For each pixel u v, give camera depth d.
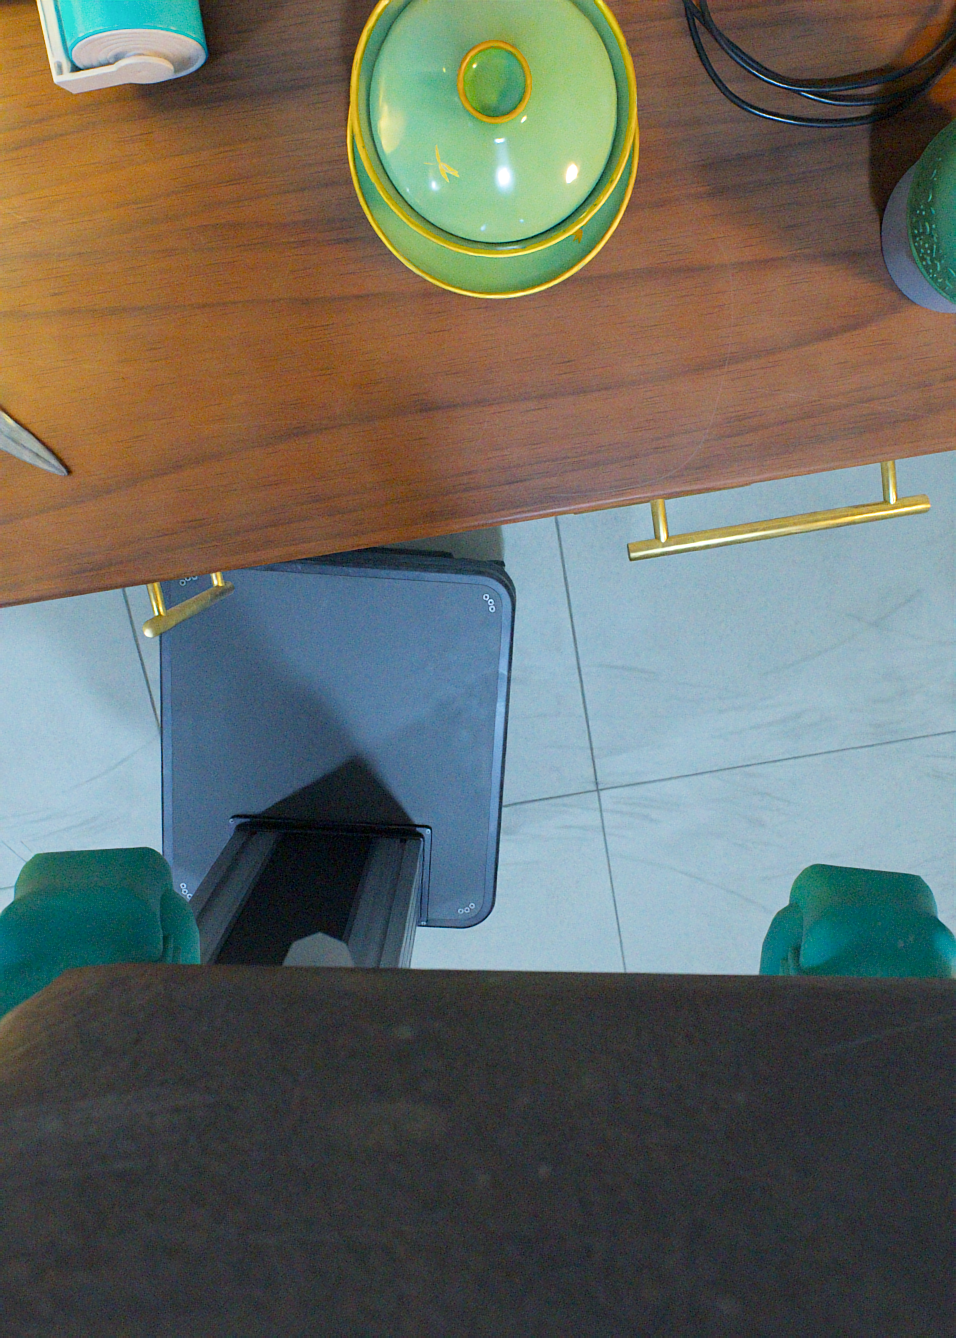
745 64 0.417
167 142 0.426
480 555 1.367
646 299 0.446
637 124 0.409
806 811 1.468
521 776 1.441
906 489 1.367
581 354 0.451
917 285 0.429
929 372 0.458
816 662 1.417
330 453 0.457
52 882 0.097
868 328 0.452
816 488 1.362
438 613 1.132
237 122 0.425
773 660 1.415
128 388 0.447
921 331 0.453
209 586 1.117
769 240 0.442
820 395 0.458
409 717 1.159
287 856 1.100
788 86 0.421
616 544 1.370
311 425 0.454
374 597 1.126
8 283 0.436
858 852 1.485
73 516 0.459
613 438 0.459
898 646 1.416
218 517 0.462
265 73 0.421
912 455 0.467
